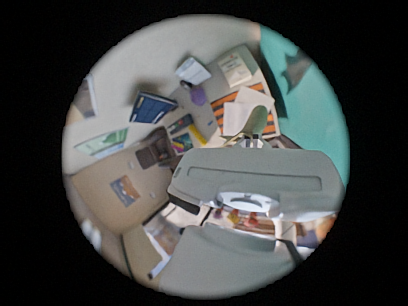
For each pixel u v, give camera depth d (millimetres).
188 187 87
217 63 374
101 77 144
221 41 224
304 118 189
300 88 143
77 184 701
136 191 1925
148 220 1841
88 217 628
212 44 241
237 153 97
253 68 302
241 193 54
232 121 515
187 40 191
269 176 66
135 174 2002
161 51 208
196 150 131
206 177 92
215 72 412
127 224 1458
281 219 53
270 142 1031
